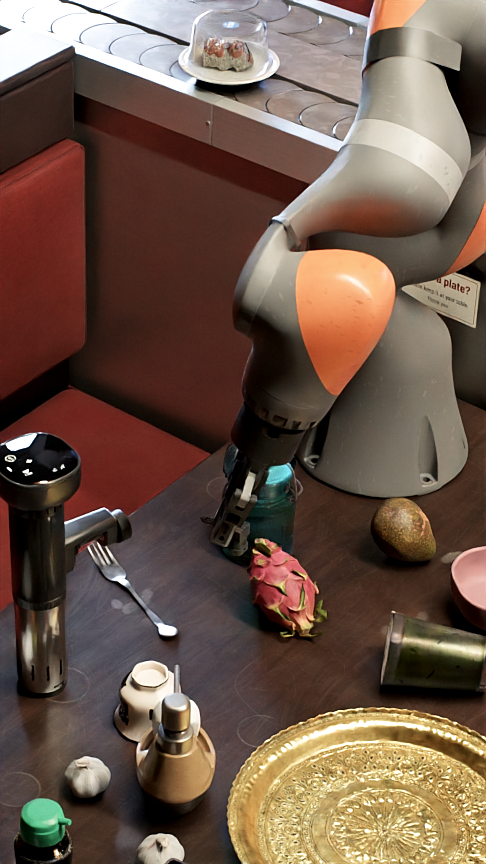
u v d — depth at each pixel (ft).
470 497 9.568
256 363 7.637
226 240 10.742
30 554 8.001
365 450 9.469
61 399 11.708
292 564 8.747
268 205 10.456
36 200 10.735
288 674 8.591
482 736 8.213
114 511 8.312
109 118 10.860
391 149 7.577
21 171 10.672
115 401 11.838
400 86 7.669
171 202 10.860
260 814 7.950
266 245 7.544
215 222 10.732
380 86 7.714
